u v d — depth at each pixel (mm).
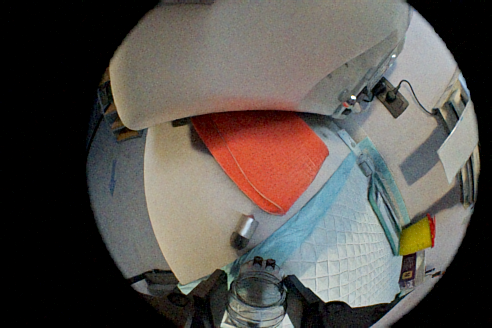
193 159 93
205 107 60
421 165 185
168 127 91
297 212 116
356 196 189
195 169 90
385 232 168
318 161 150
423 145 170
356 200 182
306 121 269
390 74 191
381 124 284
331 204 145
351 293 59
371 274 86
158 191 56
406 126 212
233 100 70
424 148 168
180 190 71
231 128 115
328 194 154
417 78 113
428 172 160
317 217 122
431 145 141
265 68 60
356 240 124
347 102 110
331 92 161
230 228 78
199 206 74
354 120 344
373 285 68
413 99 160
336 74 123
